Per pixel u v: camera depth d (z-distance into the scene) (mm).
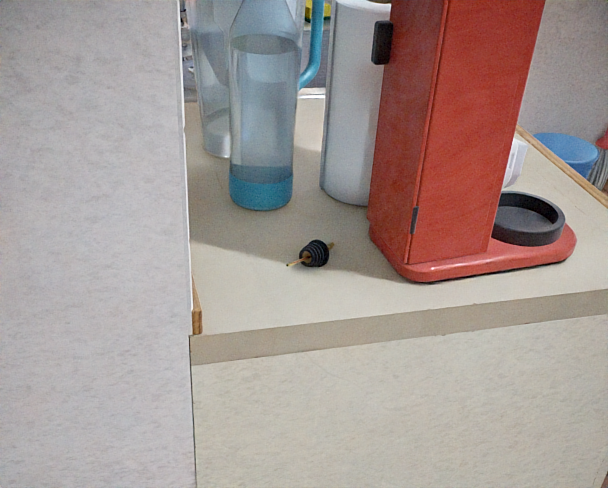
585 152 2885
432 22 659
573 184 1026
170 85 570
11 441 738
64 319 670
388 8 814
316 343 762
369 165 910
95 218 619
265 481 869
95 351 699
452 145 724
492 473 972
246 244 858
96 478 798
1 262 622
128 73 557
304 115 1177
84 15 526
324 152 938
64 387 715
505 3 654
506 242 844
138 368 724
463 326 800
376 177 823
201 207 922
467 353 826
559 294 808
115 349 703
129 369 722
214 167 1013
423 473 935
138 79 561
